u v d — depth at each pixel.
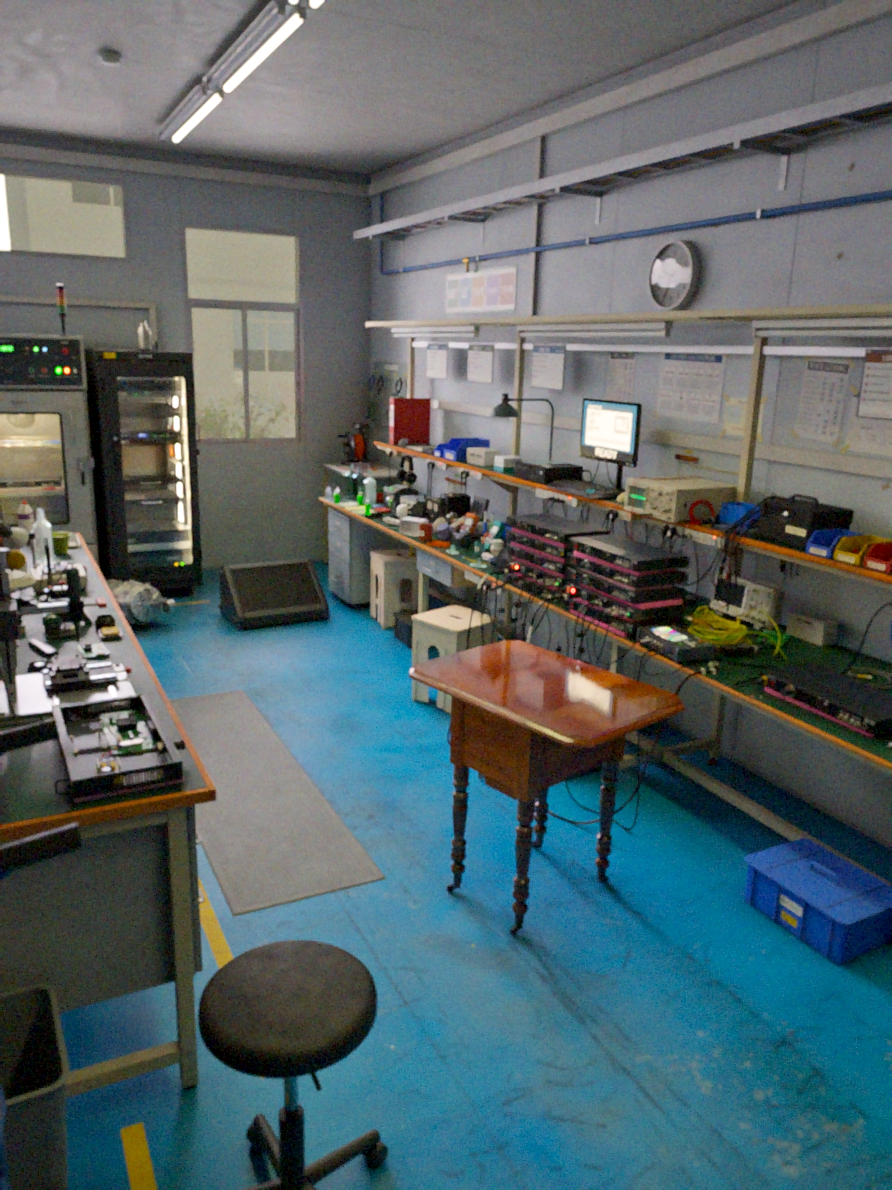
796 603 3.615
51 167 6.002
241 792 3.594
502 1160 1.996
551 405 4.841
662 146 3.717
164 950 2.087
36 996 1.882
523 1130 2.075
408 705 4.534
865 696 2.703
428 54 4.071
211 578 6.874
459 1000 2.484
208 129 5.621
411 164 6.320
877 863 3.227
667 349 3.996
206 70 4.408
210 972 2.565
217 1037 1.576
